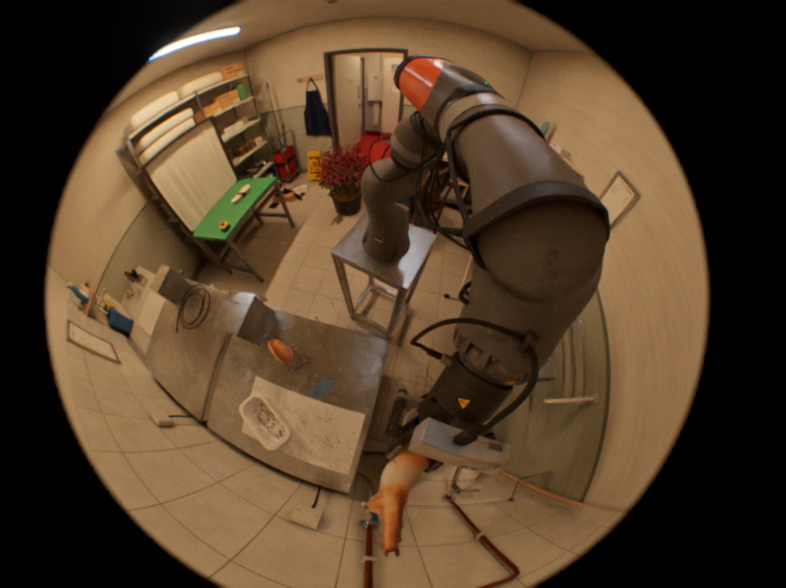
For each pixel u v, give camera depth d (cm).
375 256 90.8
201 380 57.5
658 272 18.9
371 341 68.4
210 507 16.1
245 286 194.9
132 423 19.7
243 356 63.7
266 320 68.1
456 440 11.5
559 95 47.1
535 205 8.4
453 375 16.8
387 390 156.1
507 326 12.8
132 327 76.8
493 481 65.2
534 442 68.5
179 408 54.0
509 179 9.5
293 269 204.8
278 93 154.1
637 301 31.2
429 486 63.3
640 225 26.3
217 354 63.1
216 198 149.1
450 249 221.4
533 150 8.3
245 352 64.4
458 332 17.2
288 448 50.6
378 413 147.5
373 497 17.5
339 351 66.5
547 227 8.1
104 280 59.8
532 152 8.3
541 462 55.1
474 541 21.1
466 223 12.1
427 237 98.9
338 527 29.1
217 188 144.3
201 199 130.1
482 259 12.6
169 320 67.2
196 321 68.3
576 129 49.7
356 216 240.7
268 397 58.0
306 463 48.8
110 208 47.3
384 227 76.3
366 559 15.7
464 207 12.6
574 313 10.4
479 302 15.2
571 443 44.1
